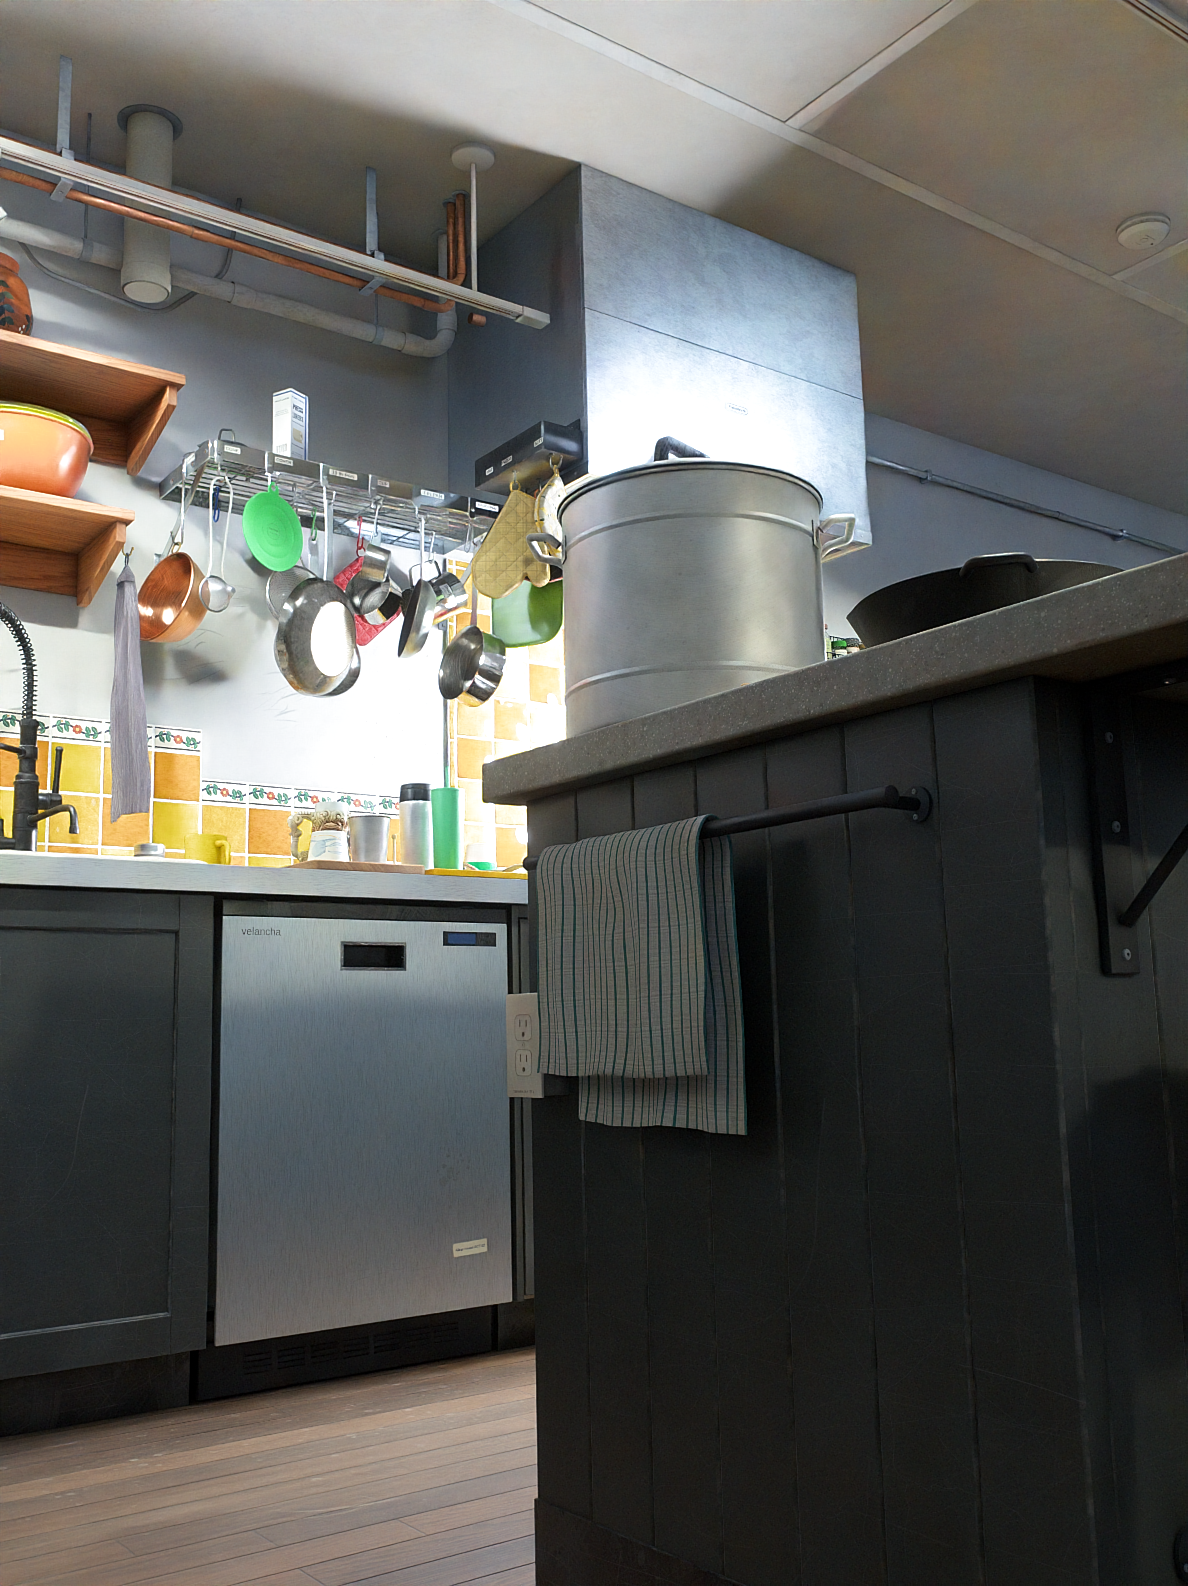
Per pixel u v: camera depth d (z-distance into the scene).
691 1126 1.427
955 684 1.226
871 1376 1.272
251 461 3.177
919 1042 1.257
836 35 3.028
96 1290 2.394
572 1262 1.631
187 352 3.456
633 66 3.103
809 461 3.766
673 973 1.408
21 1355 2.307
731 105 3.242
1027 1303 1.150
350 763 3.557
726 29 3.002
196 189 3.519
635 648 1.622
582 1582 1.568
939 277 4.019
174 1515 1.937
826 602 4.637
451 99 3.204
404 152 3.392
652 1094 1.472
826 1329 1.319
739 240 3.729
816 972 1.362
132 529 3.314
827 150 3.417
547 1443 1.643
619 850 1.488
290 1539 1.833
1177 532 5.921
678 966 1.403
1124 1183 1.172
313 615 3.136
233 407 3.507
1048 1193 1.143
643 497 1.643
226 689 3.394
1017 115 3.310
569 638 1.717
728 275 3.687
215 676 3.382
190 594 3.079
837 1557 1.288
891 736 1.309
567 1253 1.640
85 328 3.316
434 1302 2.742
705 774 1.512
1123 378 4.680
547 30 2.992
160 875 2.523
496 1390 2.576
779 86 3.188
